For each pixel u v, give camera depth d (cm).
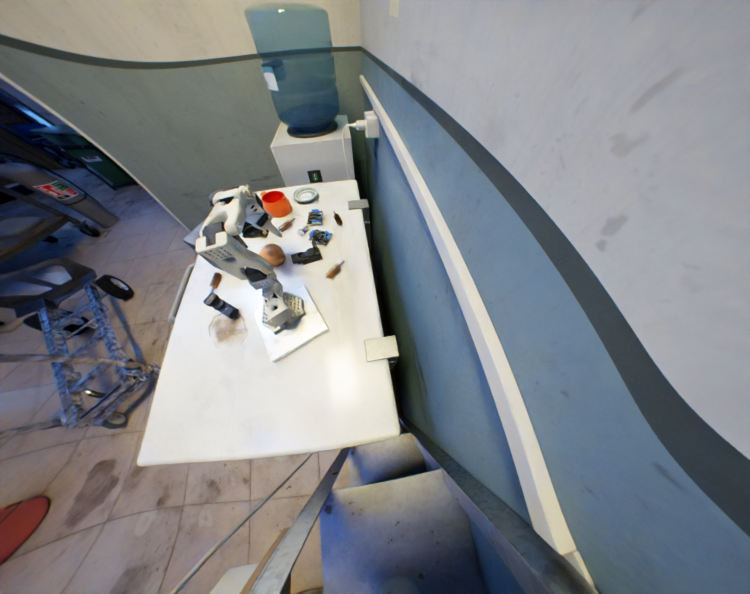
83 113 69.7
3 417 100.4
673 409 6.5
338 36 66.0
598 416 9.5
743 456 5.5
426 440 49.8
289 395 39.3
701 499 6.3
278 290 45.8
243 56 65.5
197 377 40.1
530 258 13.6
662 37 5.8
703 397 5.8
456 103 18.5
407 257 50.9
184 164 96.4
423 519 28.1
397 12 27.2
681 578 7.2
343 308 49.3
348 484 92.7
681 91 5.5
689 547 6.8
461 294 22.1
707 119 5.2
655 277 6.7
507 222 15.3
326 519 27.9
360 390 40.2
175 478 88.4
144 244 174.6
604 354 9.1
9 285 148.4
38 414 100.5
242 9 55.8
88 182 245.2
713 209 5.2
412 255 45.8
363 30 59.2
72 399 84.0
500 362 17.3
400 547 26.1
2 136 235.3
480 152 16.8
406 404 89.3
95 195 226.1
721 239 5.2
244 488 89.1
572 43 7.8
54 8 54.6
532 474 13.1
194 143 89.0
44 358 64.7
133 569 73.0
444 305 31.2
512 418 15.3
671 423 6.6
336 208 68.4
